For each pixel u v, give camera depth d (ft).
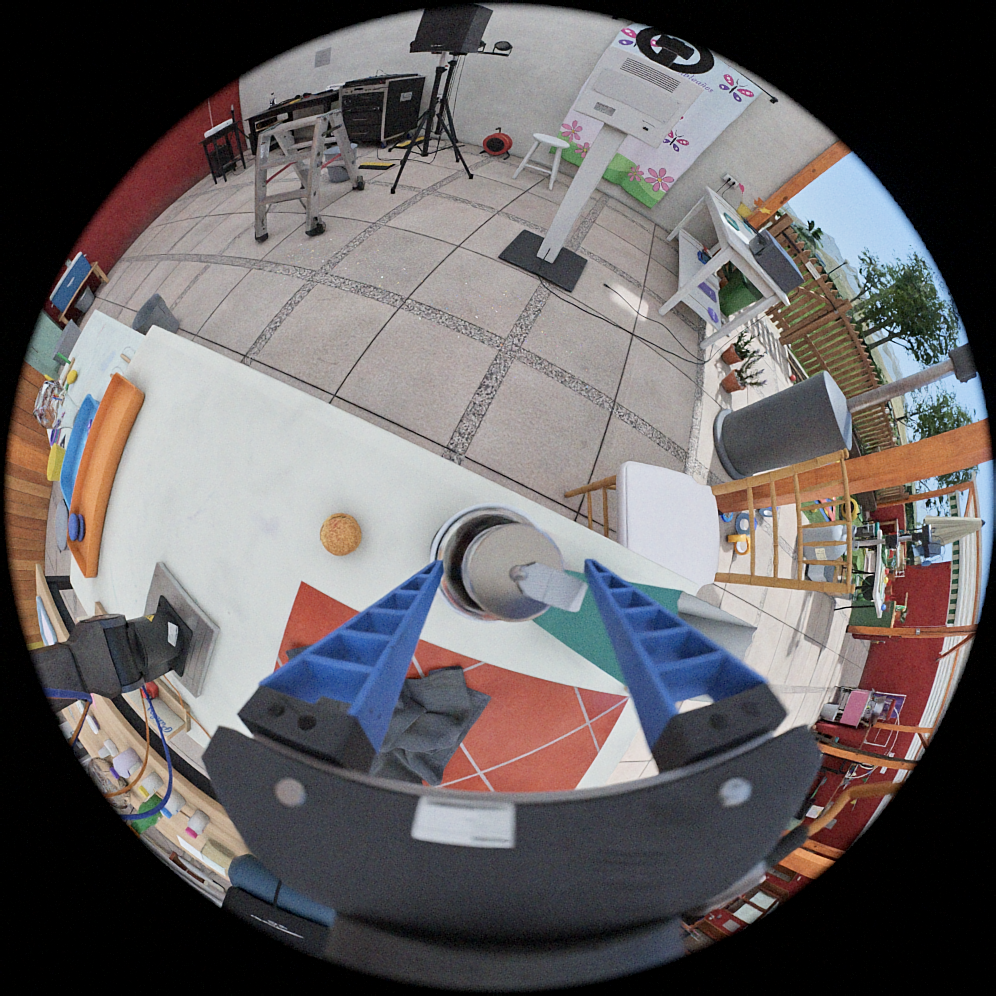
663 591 0.583
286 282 3.350
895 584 9.308
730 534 4.619
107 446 0.665
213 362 0.940
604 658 0.650
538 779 1.039
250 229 3.202
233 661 0.824
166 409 0.845
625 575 1.266
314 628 0.947
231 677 0.805
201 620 0.774
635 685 0.231
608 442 4.167
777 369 6.317
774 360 6.366
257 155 1.404
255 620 0.888
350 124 3.040
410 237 3.948
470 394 3.786
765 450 3.827
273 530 0.961
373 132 3.527
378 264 3.745
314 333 3.397
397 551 1.068
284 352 3.265
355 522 0.999
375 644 0.271
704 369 5.062
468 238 4.198
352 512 1.047
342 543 0.912
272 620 0.909
